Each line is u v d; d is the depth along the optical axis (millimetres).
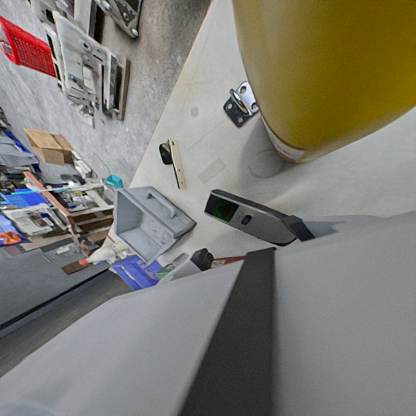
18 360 705
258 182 167
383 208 120
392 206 117
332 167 124
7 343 1268
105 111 1227
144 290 62
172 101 171
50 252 4410
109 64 879
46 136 1961
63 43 749
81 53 803
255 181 168
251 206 163
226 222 197
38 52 1086
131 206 313
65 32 716
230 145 161
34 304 3670
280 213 163
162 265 545
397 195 112
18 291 3623
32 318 1956
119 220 336
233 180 183
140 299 54
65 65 825
